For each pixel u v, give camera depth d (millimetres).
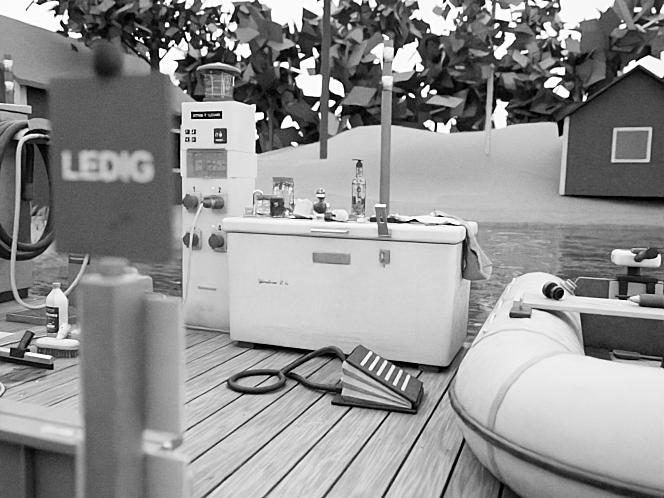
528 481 1208
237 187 2823
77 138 546
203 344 2652
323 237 2405
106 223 543
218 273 2870
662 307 1836
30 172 3512
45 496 911
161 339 563
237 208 2833
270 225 2468
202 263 2897
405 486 1438
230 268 2573
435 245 2245
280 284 2495
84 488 559
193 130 2843
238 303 2578
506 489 1436
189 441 1660
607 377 1167
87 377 546
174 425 566
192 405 1925
